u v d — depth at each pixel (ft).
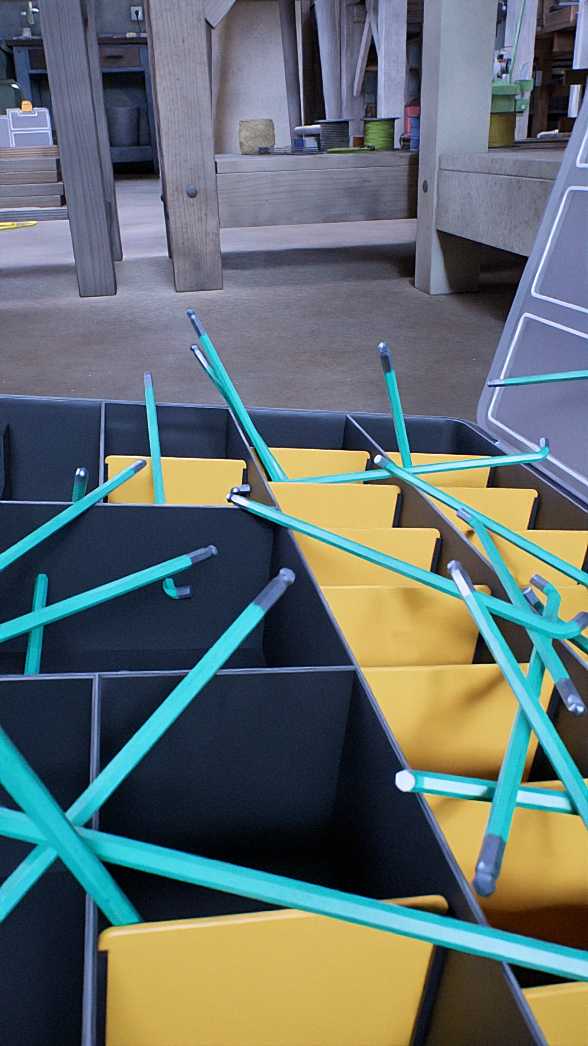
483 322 3.472
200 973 0.506
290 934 0.509
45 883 0.747
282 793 0.780
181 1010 0.516
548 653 0.732
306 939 0.514
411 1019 0.570
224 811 0.774
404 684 0.787
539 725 0.617
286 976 0.524
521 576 1.183
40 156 4.850
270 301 4.080
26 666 0.872
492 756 0.851
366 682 0.718
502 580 0.915
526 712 0.629
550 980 0.710
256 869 0.789
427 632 0.978
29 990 0.650
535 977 0.711
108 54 18.788
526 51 9.289
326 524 1.272
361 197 4.360
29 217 4.165
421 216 4.076
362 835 0.710
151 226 7.873
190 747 0.735
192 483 1.303
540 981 0.708
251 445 1.558
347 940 0.522
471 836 0.649
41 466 1.489
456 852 0.653
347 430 1.566
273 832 0.798
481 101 3.722
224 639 0.610
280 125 11.947
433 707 0.807
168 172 4.139
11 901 0.494
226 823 0.781
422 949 0.541
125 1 20.100
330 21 8.834
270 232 7.019
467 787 0.585
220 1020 0.528
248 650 1.155
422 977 0.553
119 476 1.083
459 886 0.519
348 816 0.750
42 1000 0.644
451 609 0.972
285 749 0.759
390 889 0.640
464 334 3.281
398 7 8.886
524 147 4.553
